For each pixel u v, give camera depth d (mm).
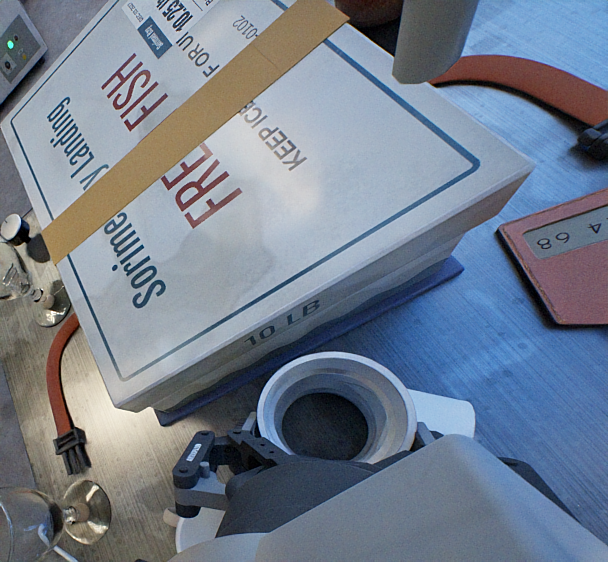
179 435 391
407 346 302
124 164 310
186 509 174
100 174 324
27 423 511
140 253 286
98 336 293
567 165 271
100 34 358
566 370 253
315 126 232
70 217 333
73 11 2063
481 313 282
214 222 257
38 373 517
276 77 251
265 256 234
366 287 253
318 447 322
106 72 344
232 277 243
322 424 324
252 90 259
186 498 173
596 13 278
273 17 262
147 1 332
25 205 1977
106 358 285
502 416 266
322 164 226
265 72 257
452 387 283
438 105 199
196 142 276
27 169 381
